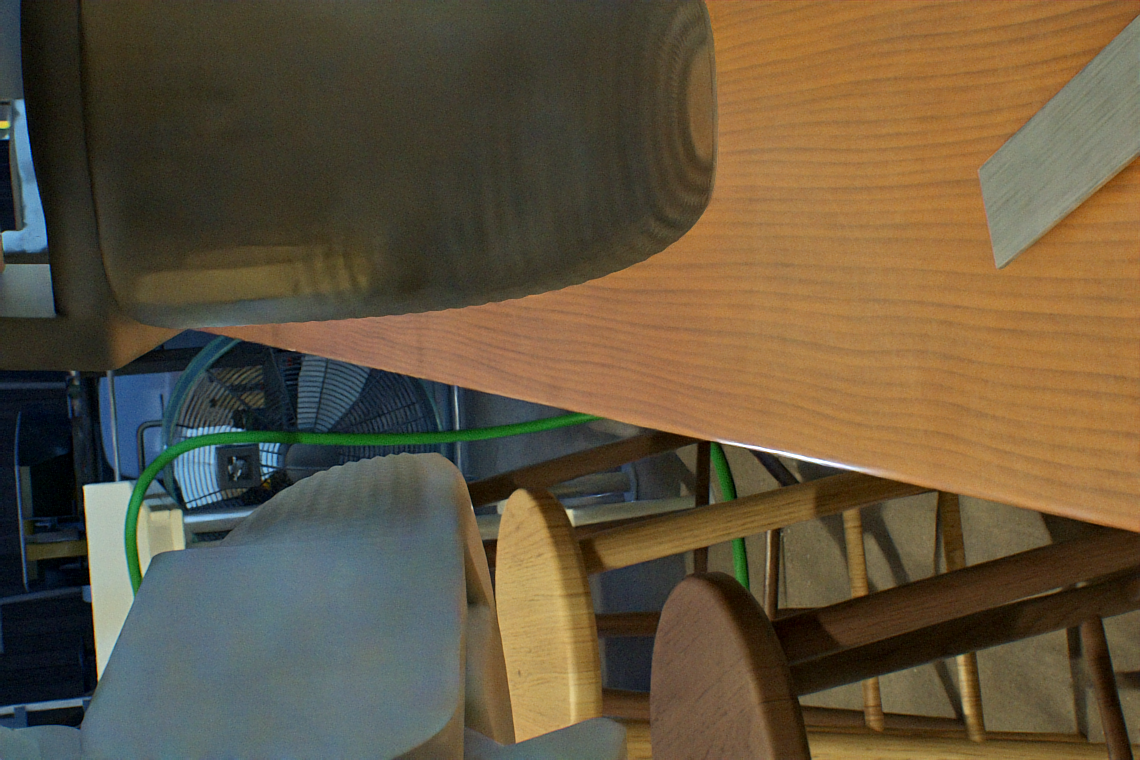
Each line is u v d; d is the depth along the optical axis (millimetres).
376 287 125
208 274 126
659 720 1891
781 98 712
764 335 745
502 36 121
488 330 1153
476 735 93
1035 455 557
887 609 1720
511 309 1099
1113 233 510
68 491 17055
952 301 598
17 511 20587
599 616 3107
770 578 2854
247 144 123
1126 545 1748
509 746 84
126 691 90
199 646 95
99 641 4264
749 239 752
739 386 773
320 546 106
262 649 94
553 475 3003
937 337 609
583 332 970
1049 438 549
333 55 121
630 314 897
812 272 697
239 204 124
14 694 20639
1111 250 512
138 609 99
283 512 118
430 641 94
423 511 113
